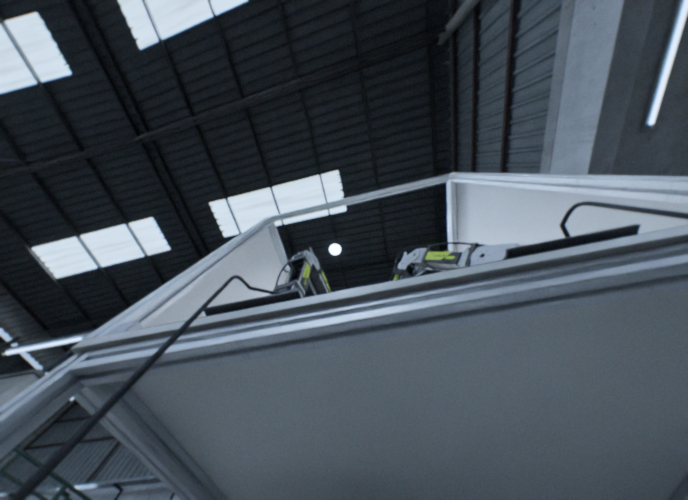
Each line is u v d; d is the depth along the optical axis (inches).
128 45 179.02
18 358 273.63
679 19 70.90
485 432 16.48
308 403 15.58
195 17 165.29
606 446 16.85
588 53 70.26
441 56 158.50
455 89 155.79
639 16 61.28
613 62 65.37
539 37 92.97
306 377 14.52
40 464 144.17
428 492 20.31
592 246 10.98
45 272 248.44
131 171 217.12
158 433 16.51
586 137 75.64
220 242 245.31
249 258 40.23
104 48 177.71
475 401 15.10
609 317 12.08
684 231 10.37
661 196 16.60
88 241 238.45
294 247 236.94
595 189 20.84
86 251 239.04
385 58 157.51
